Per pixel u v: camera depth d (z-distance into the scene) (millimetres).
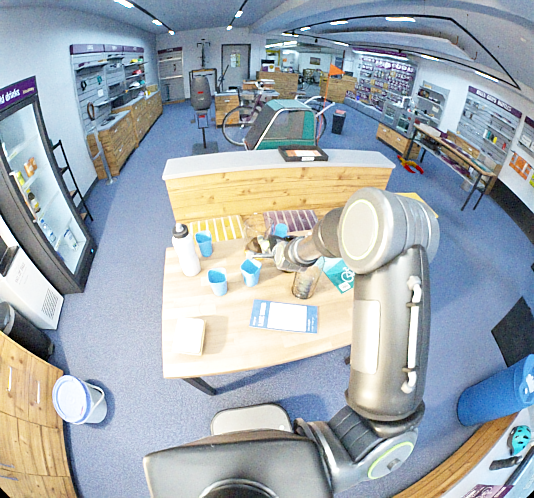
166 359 623
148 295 1583
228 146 3603
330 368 1281
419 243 185
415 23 2018
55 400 670
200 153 3335
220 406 1082
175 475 106
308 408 1094
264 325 735
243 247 991
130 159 3305
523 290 1633
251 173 1377
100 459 636
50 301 1210
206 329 715
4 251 822
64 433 648
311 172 1467
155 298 1572
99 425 818
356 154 1594
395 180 3152
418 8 1373
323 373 1257
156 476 101
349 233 227
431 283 1773
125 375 1122
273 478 114
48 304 1175
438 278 1815
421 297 170
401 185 3057
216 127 4302
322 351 683
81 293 1500
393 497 519
